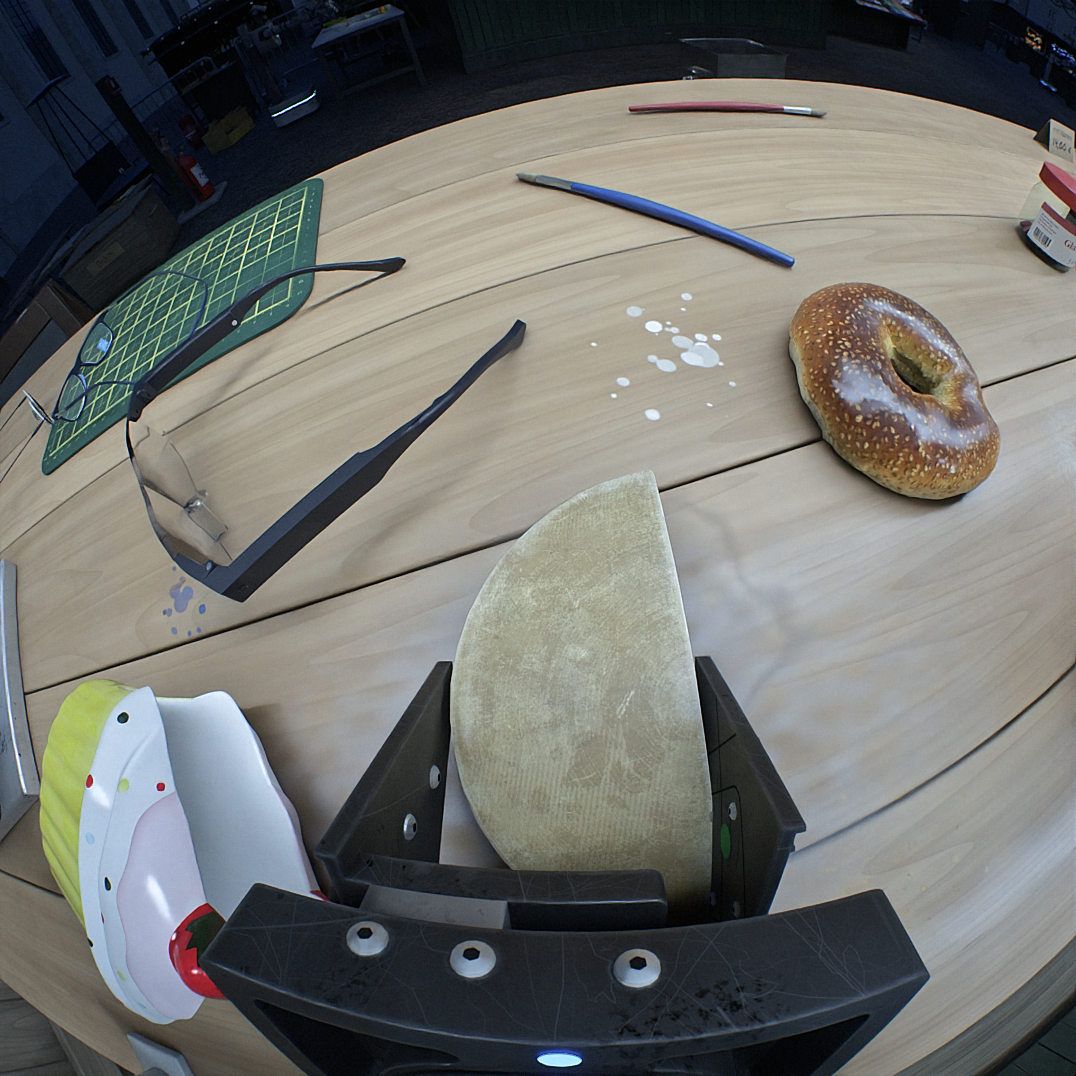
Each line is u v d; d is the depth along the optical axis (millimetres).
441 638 166
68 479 254
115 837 82
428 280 240
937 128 268
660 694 119
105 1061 143
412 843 95
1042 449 146
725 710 103
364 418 209
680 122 282
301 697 166
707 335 195
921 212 215
